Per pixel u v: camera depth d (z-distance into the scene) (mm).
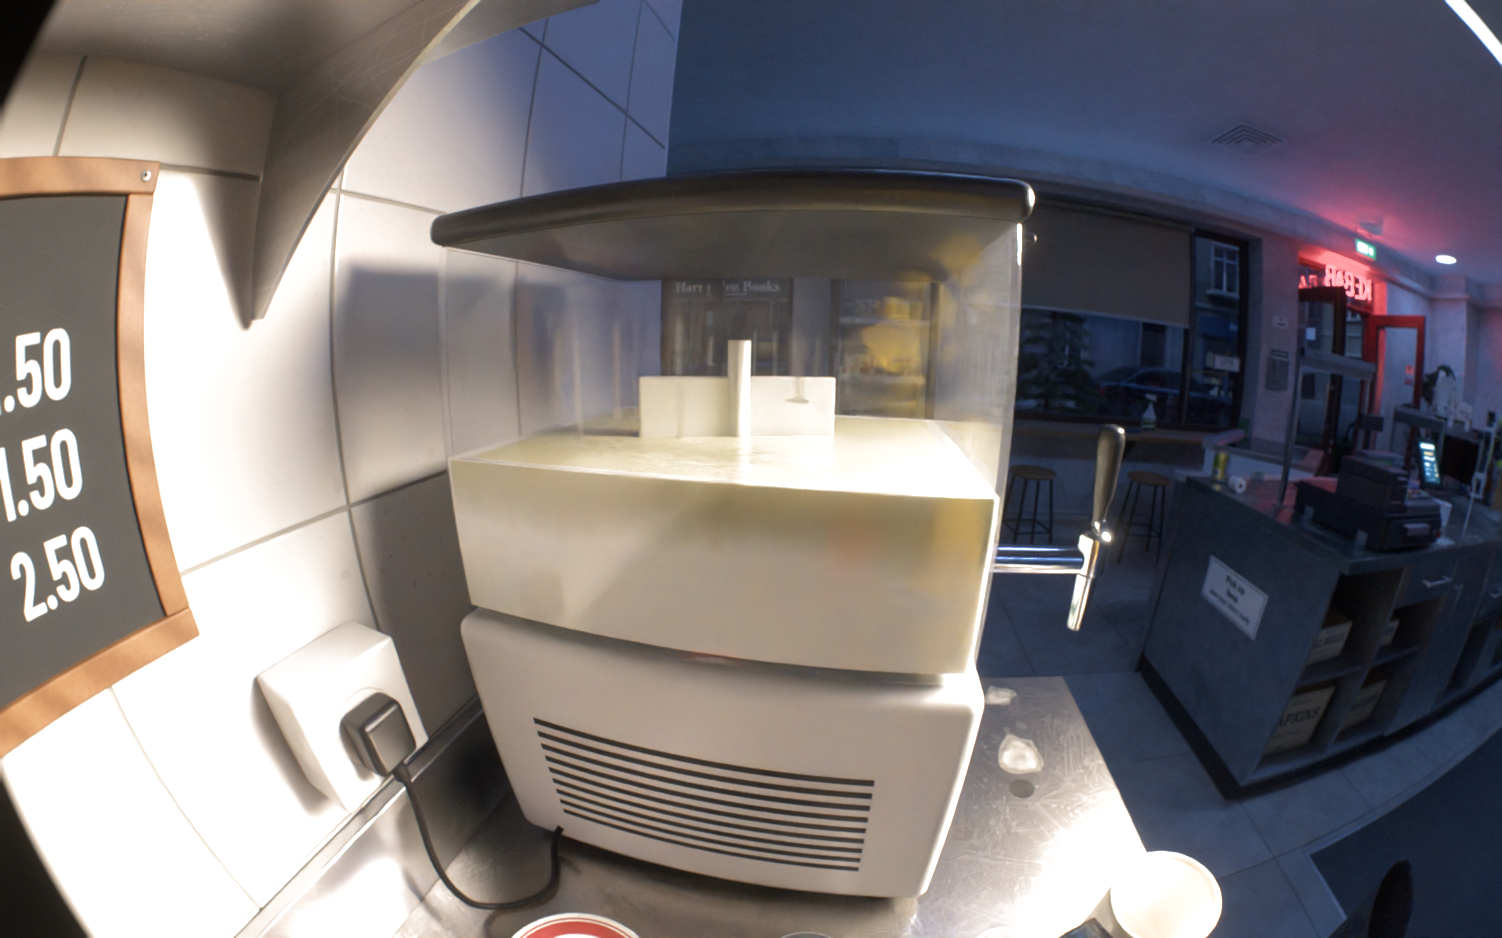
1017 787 394
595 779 281
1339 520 939
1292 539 1002
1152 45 1431
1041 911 255
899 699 241
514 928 222
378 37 125
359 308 243
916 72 2141
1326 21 736
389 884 192
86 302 54
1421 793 550
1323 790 852
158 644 91
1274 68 1189
